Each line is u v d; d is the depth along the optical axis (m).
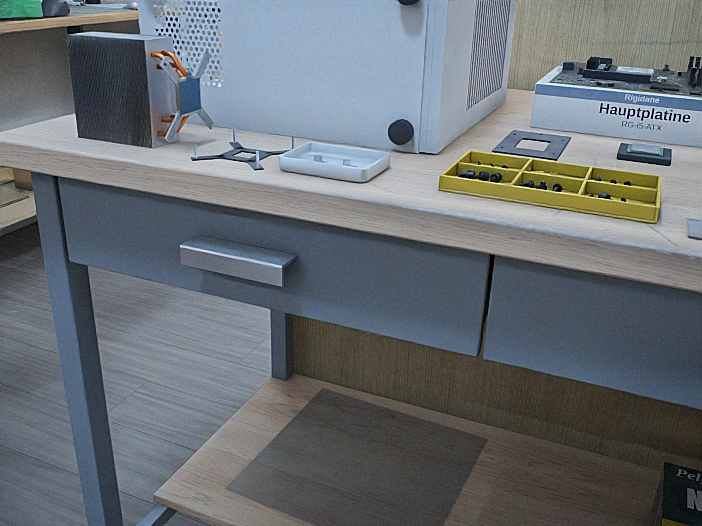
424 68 0.774
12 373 1.946
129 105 0.793
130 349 2.085
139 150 0.793
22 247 2.777
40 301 2.353
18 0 2.072
